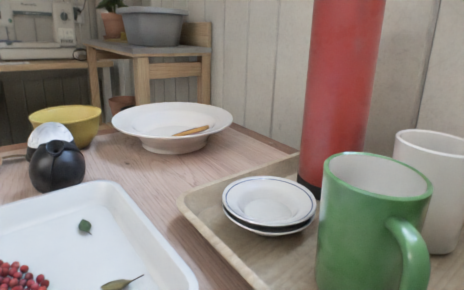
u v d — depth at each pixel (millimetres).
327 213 226
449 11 446
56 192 344
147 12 857
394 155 313
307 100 381
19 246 289
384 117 550
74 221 330
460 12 435
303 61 685
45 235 306
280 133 779
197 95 1027
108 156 507
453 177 267
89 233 302
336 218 216
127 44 1003
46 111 547
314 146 375
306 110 385
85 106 582
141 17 879
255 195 363
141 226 298
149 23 885
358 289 214
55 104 2094
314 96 365
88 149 533
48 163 365
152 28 895
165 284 249
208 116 626
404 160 294
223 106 983
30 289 236
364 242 203
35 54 1646
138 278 258
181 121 649
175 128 620
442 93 469
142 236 292
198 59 988
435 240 287
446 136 321
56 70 2004
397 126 533
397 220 187
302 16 669
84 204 358
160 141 502
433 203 279
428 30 474
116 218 337
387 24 523
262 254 290
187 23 1052
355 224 204
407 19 495
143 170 462
